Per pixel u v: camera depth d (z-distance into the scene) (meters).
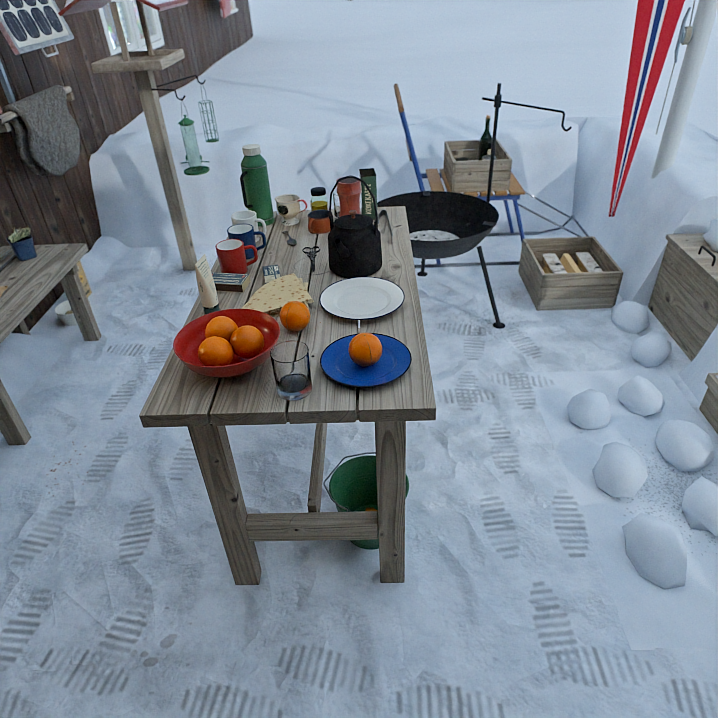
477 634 1.461
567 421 2.100
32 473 2.002
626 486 1.747
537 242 2.969
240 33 7.627
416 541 1.700
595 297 2.702
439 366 2.412
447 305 2.826
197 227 3.545
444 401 2.225
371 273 1.557
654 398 2.074
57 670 1.434
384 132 3.405
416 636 1.463
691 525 1.696
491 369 2.380
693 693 1.325
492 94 4.410
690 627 1.452
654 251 2.646
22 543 1.759
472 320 2.702
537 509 1.777
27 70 2.850
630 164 2.710
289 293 1.455
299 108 4.174
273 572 1.636
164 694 1.375
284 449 2.045
